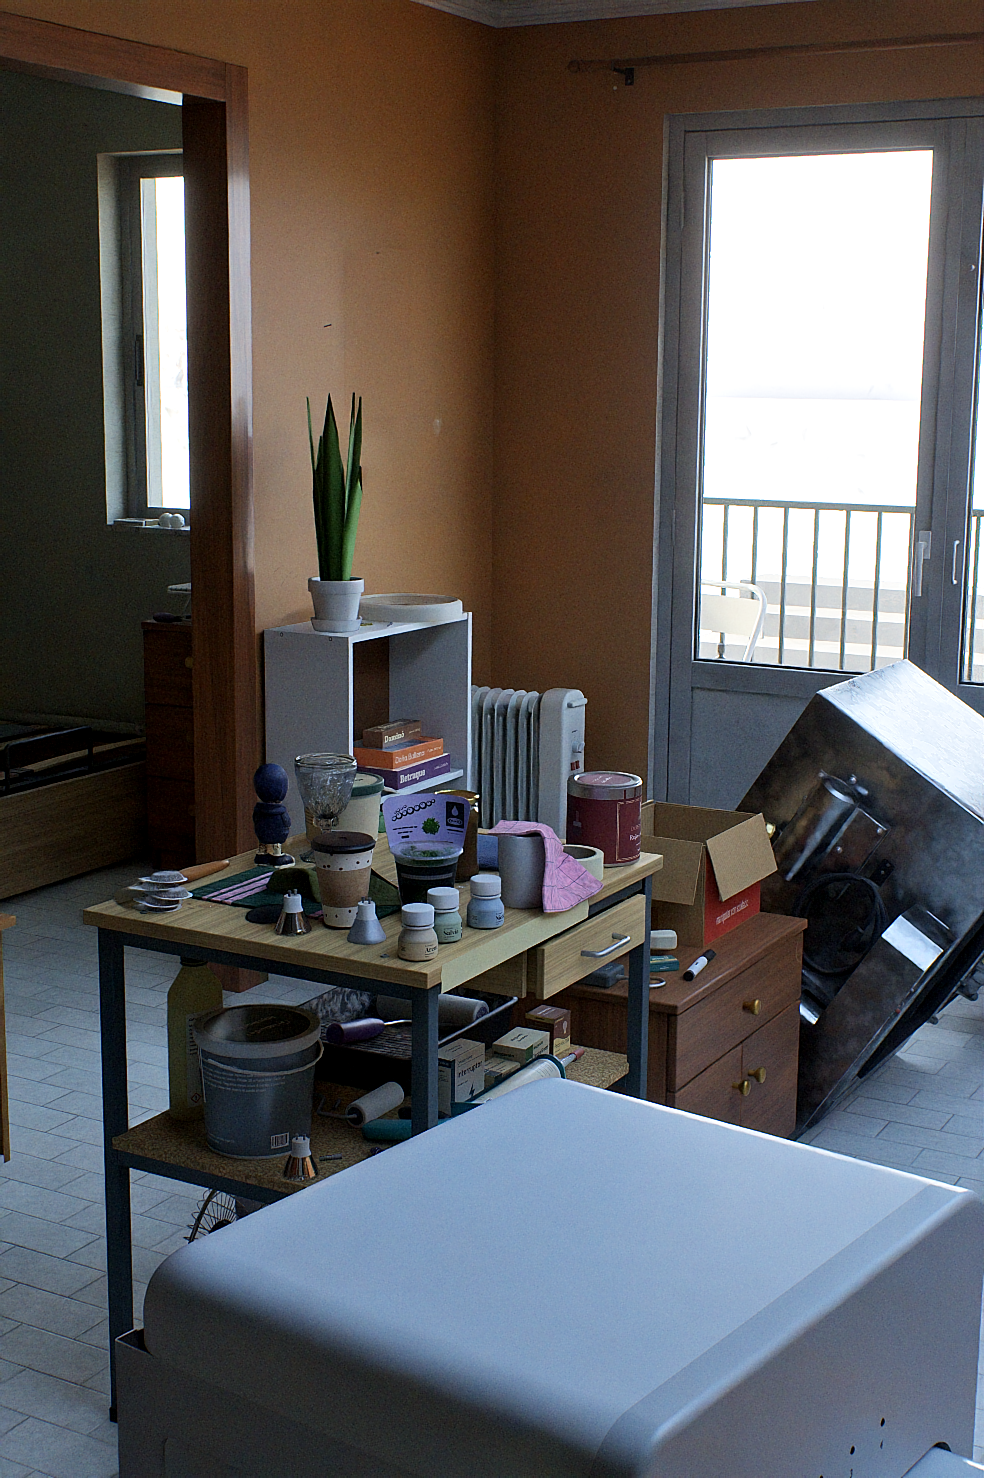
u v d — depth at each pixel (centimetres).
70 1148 371.0
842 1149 374.4
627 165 513.1
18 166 613.1
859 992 359.0
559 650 545.4
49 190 608.5
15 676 647.1
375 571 499.4
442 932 246.2
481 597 548.6
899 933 355.3
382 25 478.0
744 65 493.5
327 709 451.4
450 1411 84.4
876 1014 358.0
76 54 384.3
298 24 448.3
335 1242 97.2
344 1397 87.6
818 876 369.6
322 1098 277.2
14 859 537.9
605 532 532.8
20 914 528.4
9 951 495.0
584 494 534.1
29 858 543.1
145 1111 389.8
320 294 466.3
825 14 481.5
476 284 529.3
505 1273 94.0
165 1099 396.3
